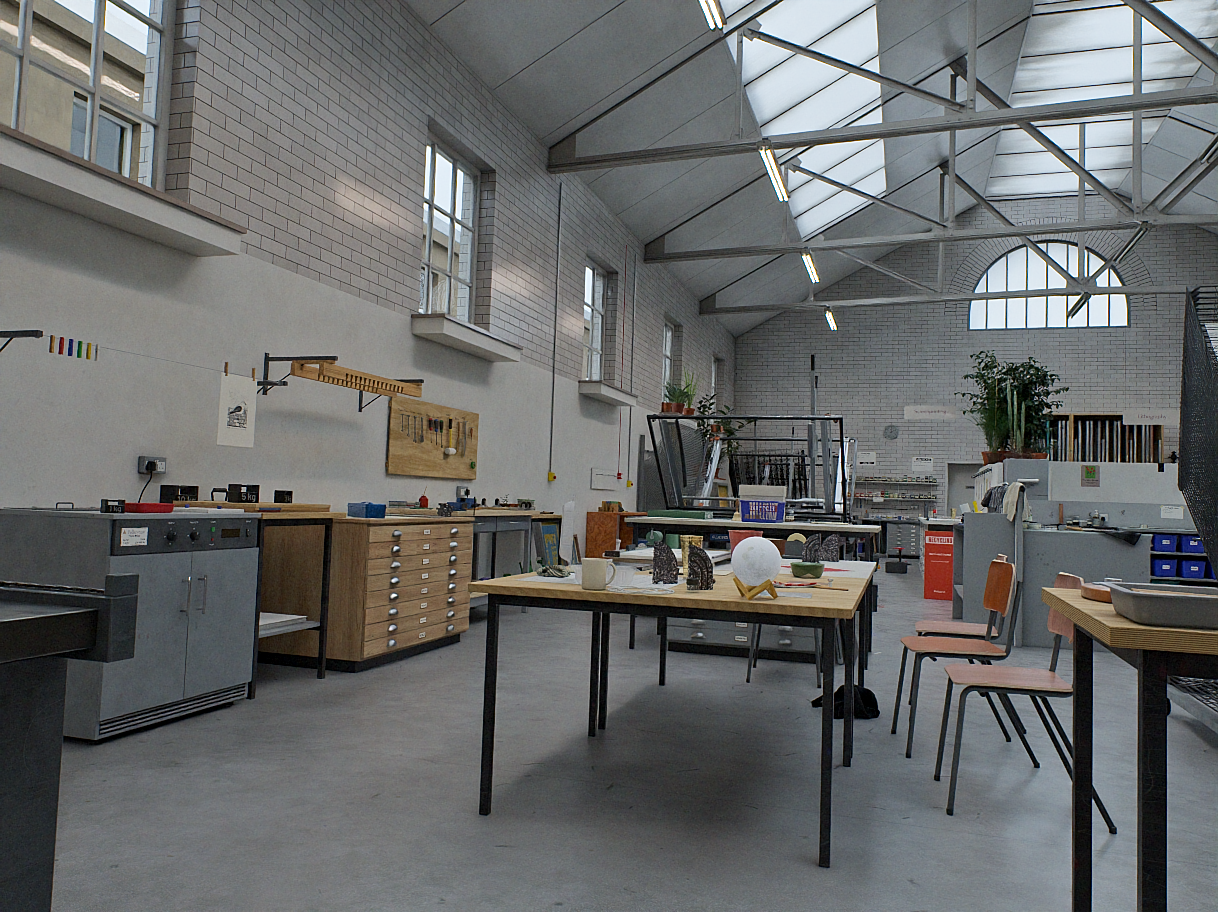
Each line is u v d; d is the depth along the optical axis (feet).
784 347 67.452
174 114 16.490
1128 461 58.793
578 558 35.507
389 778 10.727
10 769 3.908
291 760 11.301
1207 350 13.971
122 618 3.973
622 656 19.604
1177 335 59.696
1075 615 4.806
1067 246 62.271
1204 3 38.521
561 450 34.187
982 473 45.665
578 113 31.329
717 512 29.809
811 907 7.672
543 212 32.129
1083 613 4.596
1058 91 46.996
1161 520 36.537
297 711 13.790
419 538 18.612
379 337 22.267
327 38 20.095
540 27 26.349
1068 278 50.274
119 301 14.904
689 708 14.896
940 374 64.010
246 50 17.654
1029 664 20.395
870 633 21.349
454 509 22.030
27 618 3.614
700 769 11.520
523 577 10.552
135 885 7.645
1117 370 60.637
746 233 49.209
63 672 4.148
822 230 54.480
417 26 23.742
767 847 8.979
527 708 14.502
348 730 12.803
